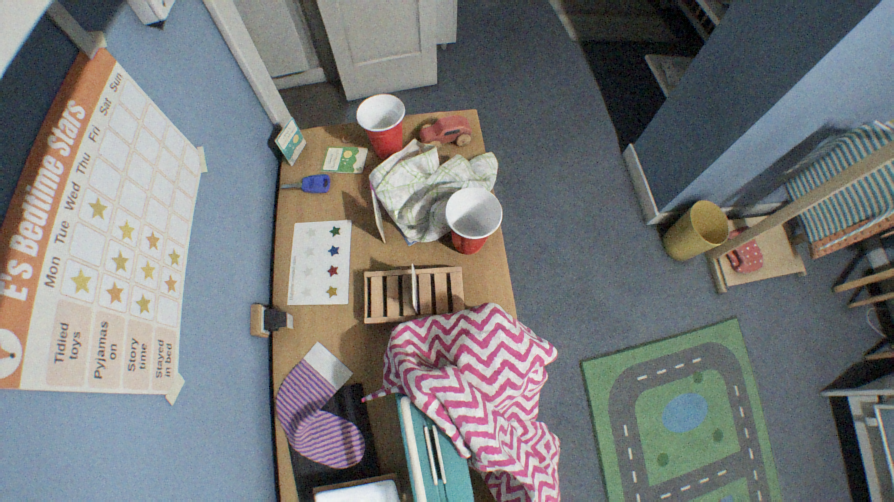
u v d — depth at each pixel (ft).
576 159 5.174
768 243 4.459
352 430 1.644
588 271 4.572
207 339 1.312
